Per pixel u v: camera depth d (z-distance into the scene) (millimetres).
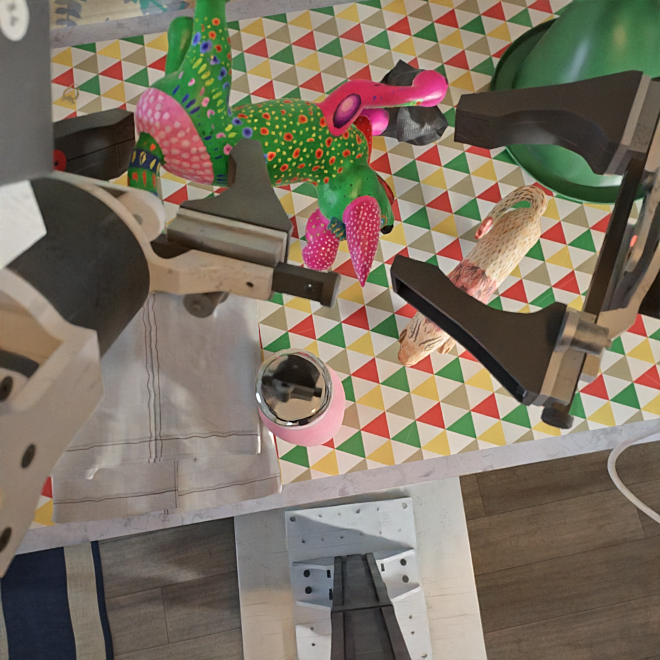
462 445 571
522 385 226
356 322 597
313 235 318
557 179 622
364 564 806
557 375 227
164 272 183
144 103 249
